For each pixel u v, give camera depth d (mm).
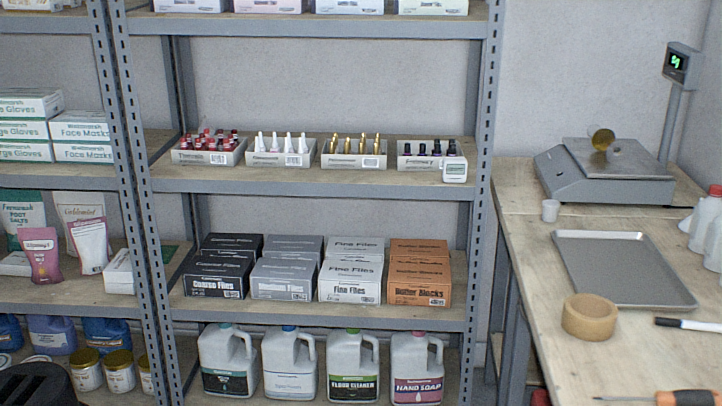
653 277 1405
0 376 1850
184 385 2260
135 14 1619
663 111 2047
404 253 2080
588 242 1557
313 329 2497
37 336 2372
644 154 1840
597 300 1246
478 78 2019
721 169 1803
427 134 2134
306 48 2043
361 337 2108
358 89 2086
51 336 2366
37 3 1632
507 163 2066
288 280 1939
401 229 2288
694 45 1956
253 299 1980
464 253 2255
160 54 2084
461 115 2099
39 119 1807
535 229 1625
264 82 2099
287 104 2124
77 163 1850
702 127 1926
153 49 2079
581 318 1181
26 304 1963
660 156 1822
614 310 1204
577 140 1956
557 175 1808
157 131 2137
